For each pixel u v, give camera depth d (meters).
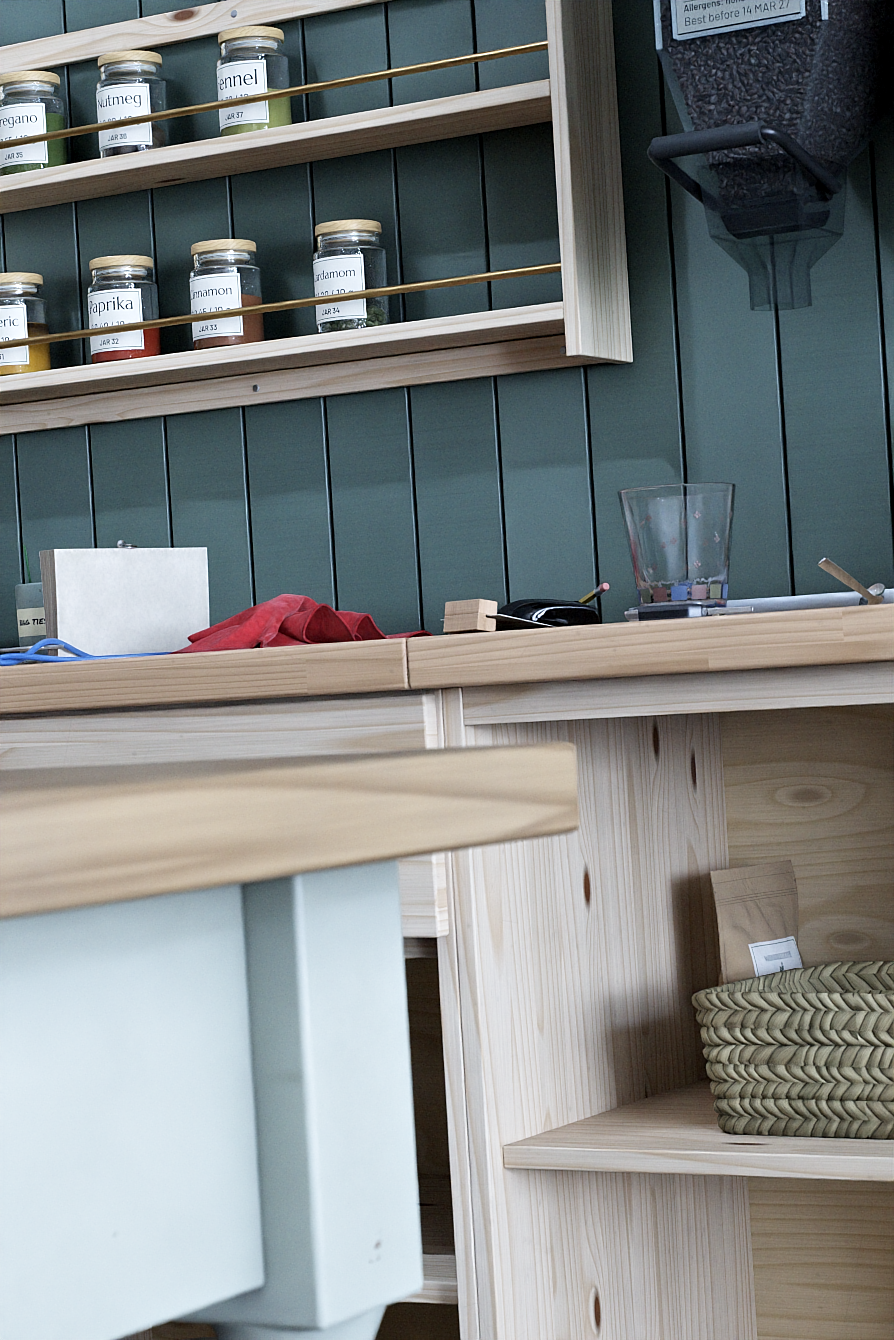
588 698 2.222
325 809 0.769
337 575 2.879
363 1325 0.872
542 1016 2.362
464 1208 2.287
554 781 0.879
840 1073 2.220
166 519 2.980
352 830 0.780
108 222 3.007
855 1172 2.145
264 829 0.744
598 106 2.675
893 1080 2.198
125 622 2.695
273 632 2.476
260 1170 0.857
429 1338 2.857
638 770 2.534
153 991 0.817
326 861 0.768
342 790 0.776
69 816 0.675
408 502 2.836
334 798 0.773
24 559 3.072
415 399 2.829
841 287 2.606
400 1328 2.873
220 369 2.864
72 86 3.025
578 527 2.744
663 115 2.693
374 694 2.318
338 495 2.876
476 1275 2.284
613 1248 2.447
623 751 2.512
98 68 2.931
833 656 2.066
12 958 0.764
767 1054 2.251
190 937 0.833
